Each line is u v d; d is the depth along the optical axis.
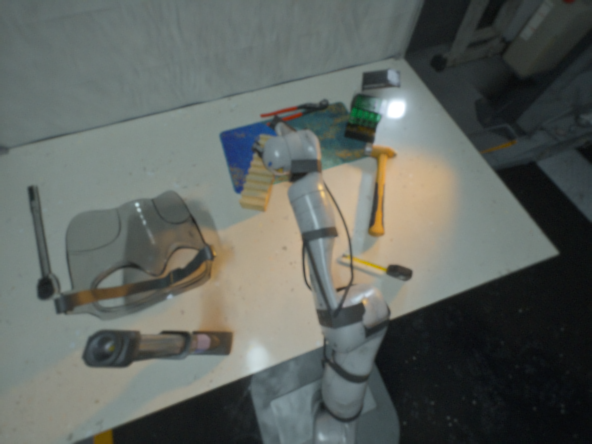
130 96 0.829
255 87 0.944
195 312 0.628
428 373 1.206
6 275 0.667
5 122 0.774
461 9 2.015
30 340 0.603
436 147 0.840
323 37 0.869
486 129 1.693
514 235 0.710
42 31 0.624
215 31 0.749
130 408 0.547
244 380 1.196
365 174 0.796
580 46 1.341
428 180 0.786
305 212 0.428
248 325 0.615
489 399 1.162
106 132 0.871
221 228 0.721
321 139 0.853
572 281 1.383
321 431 0.606
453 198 0.759
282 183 0.783
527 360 1.227
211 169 0.806
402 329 1.285
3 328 0.614
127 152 0.835
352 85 0.964
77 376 0.572
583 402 1.157
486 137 1.803
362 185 0.779
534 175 1.669
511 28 2.138
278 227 0.722
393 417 0.893
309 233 0.420
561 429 1.116
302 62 0.924
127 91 0.813
